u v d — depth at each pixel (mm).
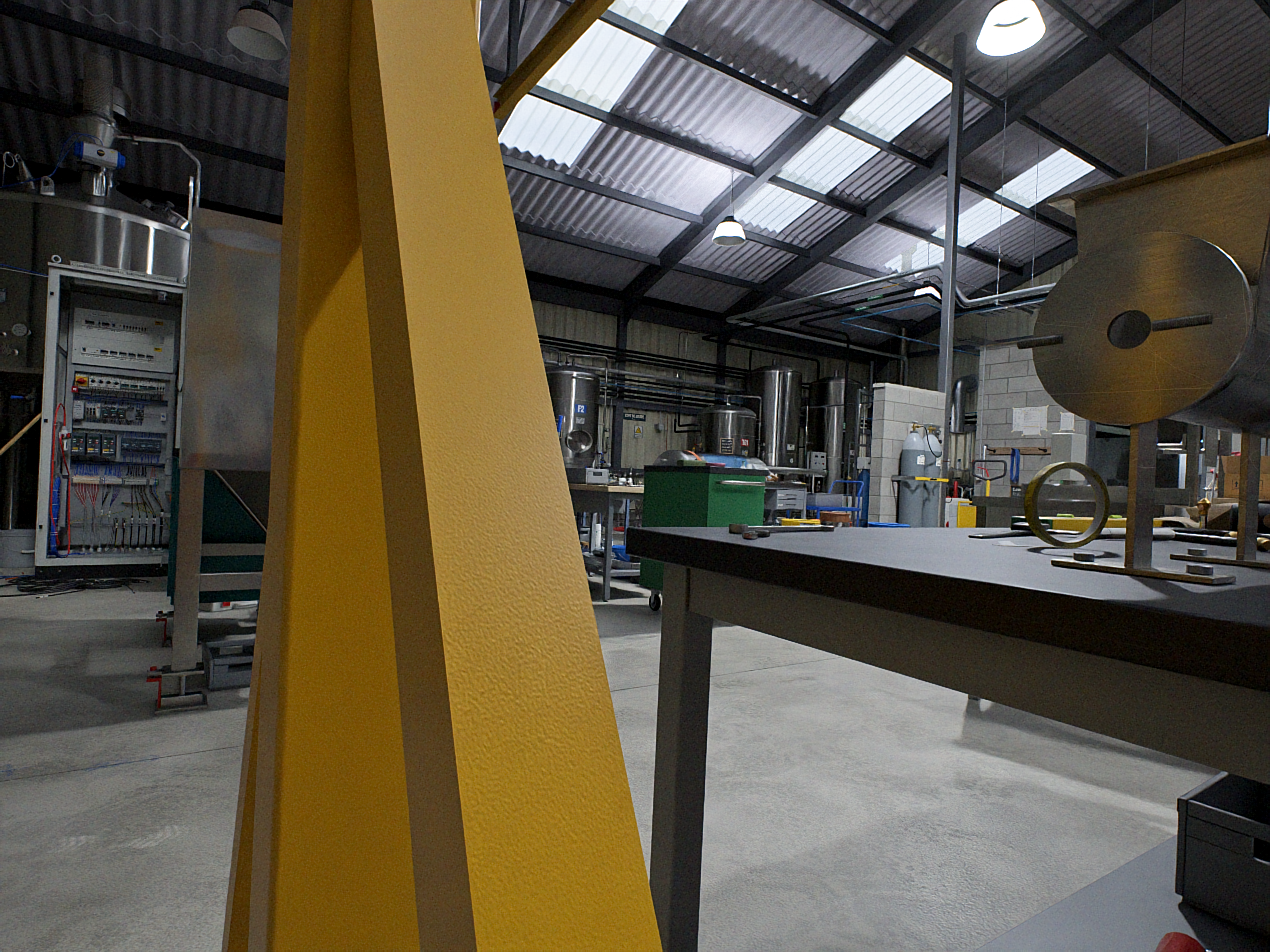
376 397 221
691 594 704
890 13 7869
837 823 1781
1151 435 500
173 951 1207
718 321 13936
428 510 170
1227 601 375
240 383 2434
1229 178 481
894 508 7451
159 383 5301
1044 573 473
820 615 563
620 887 152
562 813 153
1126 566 493
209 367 2383
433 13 267
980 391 9390
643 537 718
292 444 278
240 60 7359
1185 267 457
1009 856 1657
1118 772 2203
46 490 4628
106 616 3693
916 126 9633
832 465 14412
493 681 159
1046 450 8621
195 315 2358
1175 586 433
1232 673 315
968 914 1420
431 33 260
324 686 285
